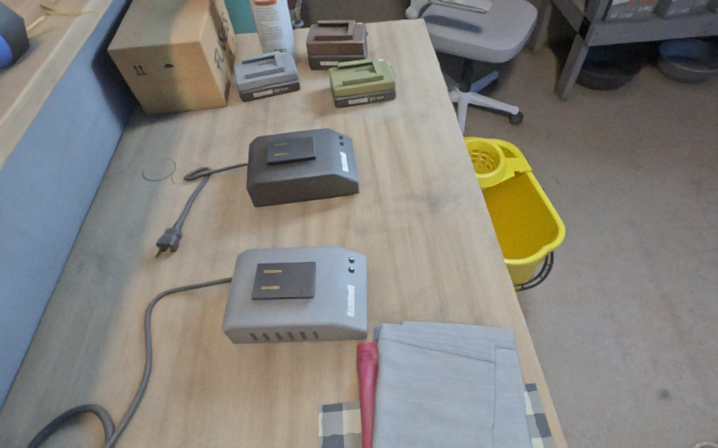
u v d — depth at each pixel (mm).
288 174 556
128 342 476
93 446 410
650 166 1851
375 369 432
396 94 746
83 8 399
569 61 2042
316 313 429
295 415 420
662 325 1399
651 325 1400
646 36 1862
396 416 395
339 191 585
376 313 485
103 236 574
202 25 668
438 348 439
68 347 475
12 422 427
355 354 456
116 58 646
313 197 588
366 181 617
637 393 1270
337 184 572
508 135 2019
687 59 2334
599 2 1759
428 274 514
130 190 626
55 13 392
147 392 440
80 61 622
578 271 1540
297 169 561
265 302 439
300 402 427
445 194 594
